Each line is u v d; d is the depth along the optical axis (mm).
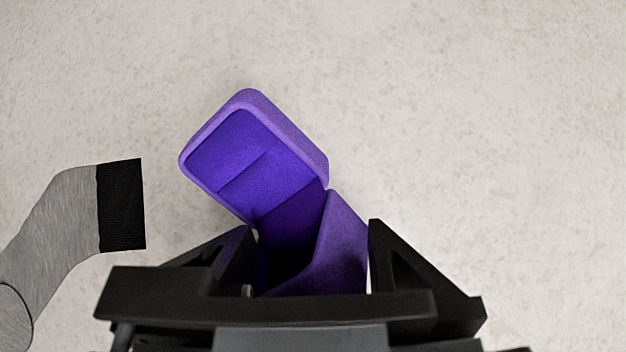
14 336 252
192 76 292
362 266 135
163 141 283
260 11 301
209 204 274
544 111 279
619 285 251
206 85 290
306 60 291
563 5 297
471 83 284
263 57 293
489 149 275
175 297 79
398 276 121
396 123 280
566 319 249
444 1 298
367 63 289
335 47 293
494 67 286
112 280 84
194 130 284
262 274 163
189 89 290
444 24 294
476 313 93
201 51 296
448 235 265
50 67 300
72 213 272
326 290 113
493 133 277
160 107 288
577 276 255
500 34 292
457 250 263
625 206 262
